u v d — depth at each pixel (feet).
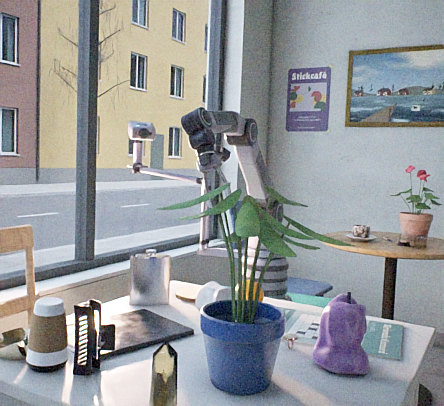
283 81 11.457
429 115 9.957
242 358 2.383
